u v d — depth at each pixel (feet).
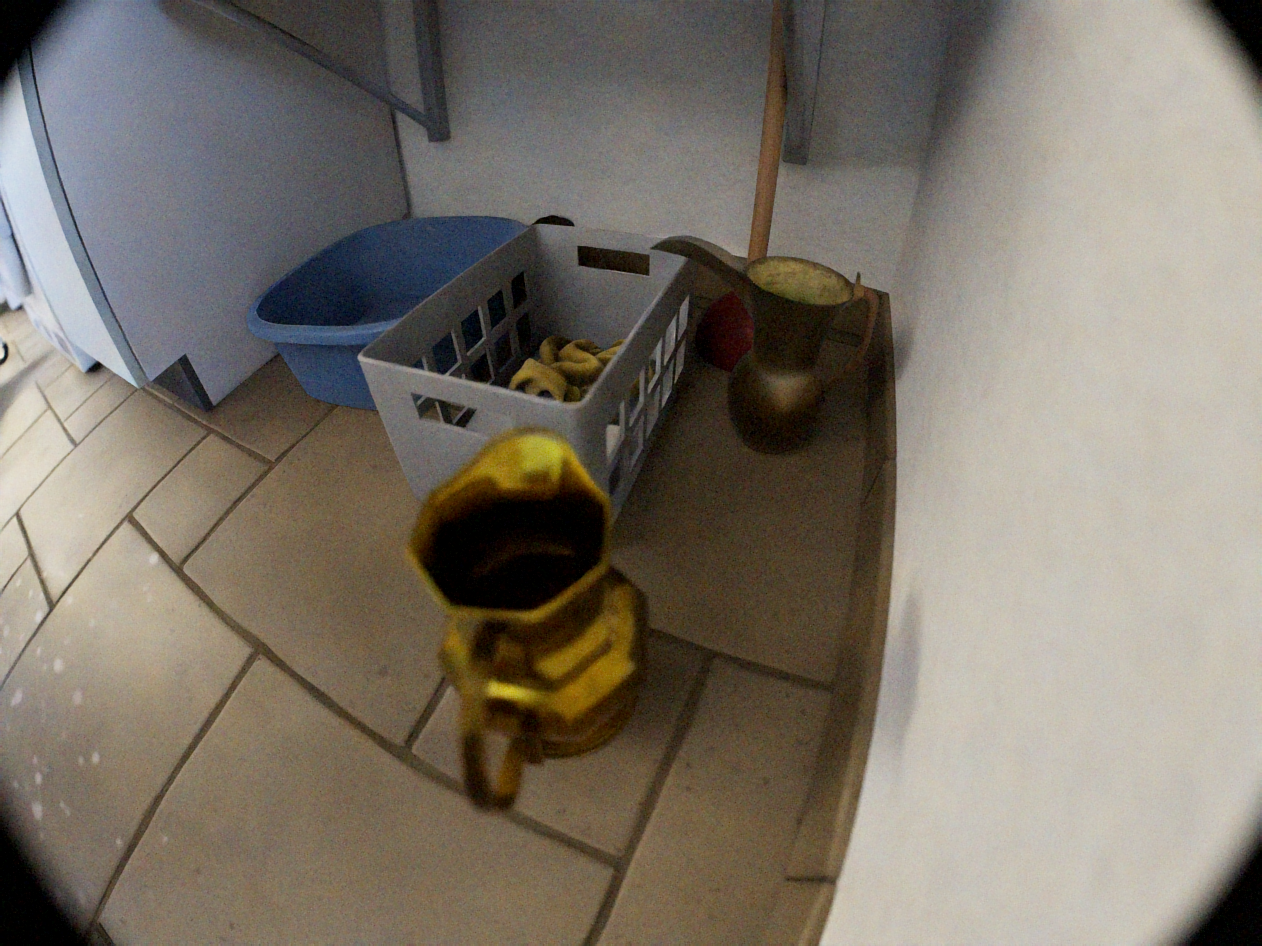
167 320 1.536
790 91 1.361
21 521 1.321
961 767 0.466
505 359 2.107
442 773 0.973
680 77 1.800
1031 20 0.544
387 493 1.566
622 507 1.545
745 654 1.207
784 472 1.655
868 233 1.974
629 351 1.203
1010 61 0.685
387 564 1.371
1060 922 0.185
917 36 1.314
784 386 1.491
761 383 1.514
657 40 1.708
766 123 1.485
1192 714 0.173
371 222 2.508
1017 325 0.668
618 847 0.874
